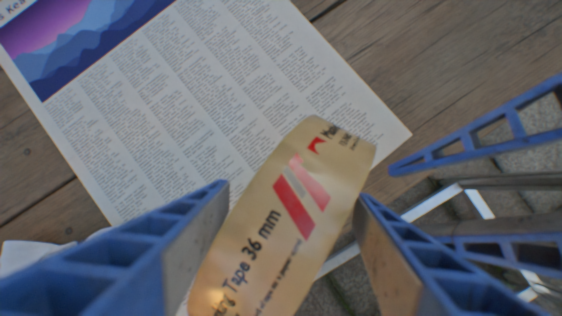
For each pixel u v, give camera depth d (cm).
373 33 26.4
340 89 25.8
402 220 7.9
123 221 25.3
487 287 5.2
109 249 5.8
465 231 8.3
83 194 25.9
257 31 27.0
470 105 25.1
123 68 27.2
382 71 25.9
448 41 25.9
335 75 26.0
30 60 27.9
